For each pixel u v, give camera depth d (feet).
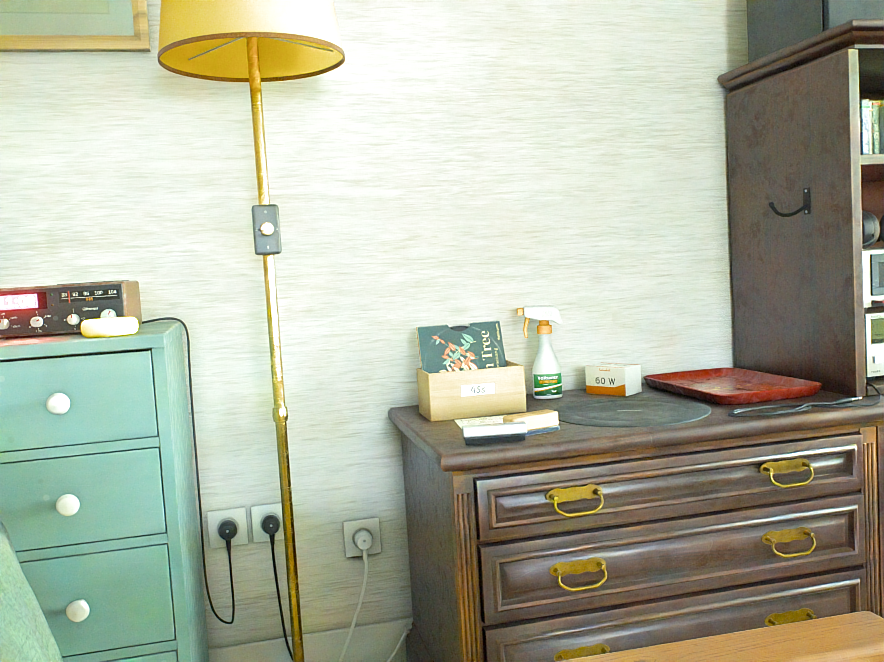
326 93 5.902
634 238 6.507
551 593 4.745
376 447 6.131
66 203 5.554
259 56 5.508
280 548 6.012
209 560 5.902
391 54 5.992
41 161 5.505
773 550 4.951
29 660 1.285
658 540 4.881
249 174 5.813
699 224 6.628
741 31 6.616
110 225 5.625
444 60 6.083
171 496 4.500
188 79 5.685
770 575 5.049
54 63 5.489
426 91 6.065
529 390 6.380
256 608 5.997
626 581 4.850
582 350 6.461
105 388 4.386
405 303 6.119
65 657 4.424
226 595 5.943
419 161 6.083
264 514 5.940
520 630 4.696
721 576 4.955
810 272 5.746
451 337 5.829
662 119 6.504
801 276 5.842
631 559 4.825
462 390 5.480
